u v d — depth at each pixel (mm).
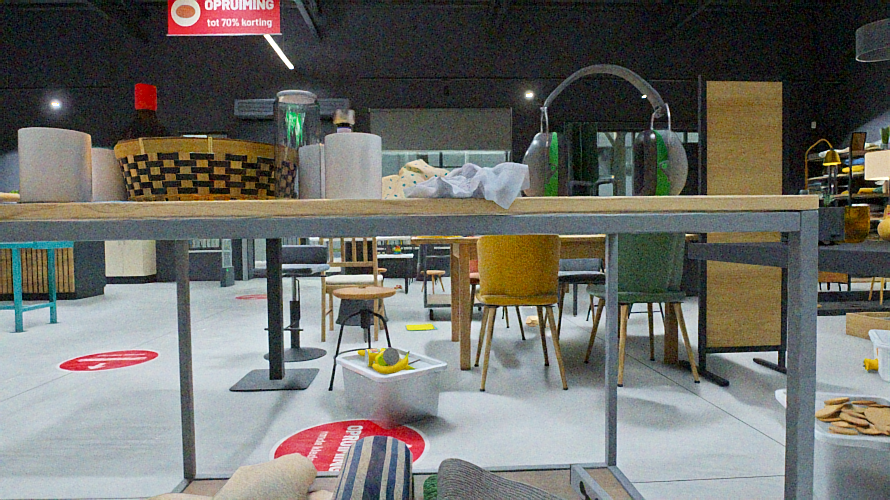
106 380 2826
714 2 8632
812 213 651
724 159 2743
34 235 612
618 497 1191
